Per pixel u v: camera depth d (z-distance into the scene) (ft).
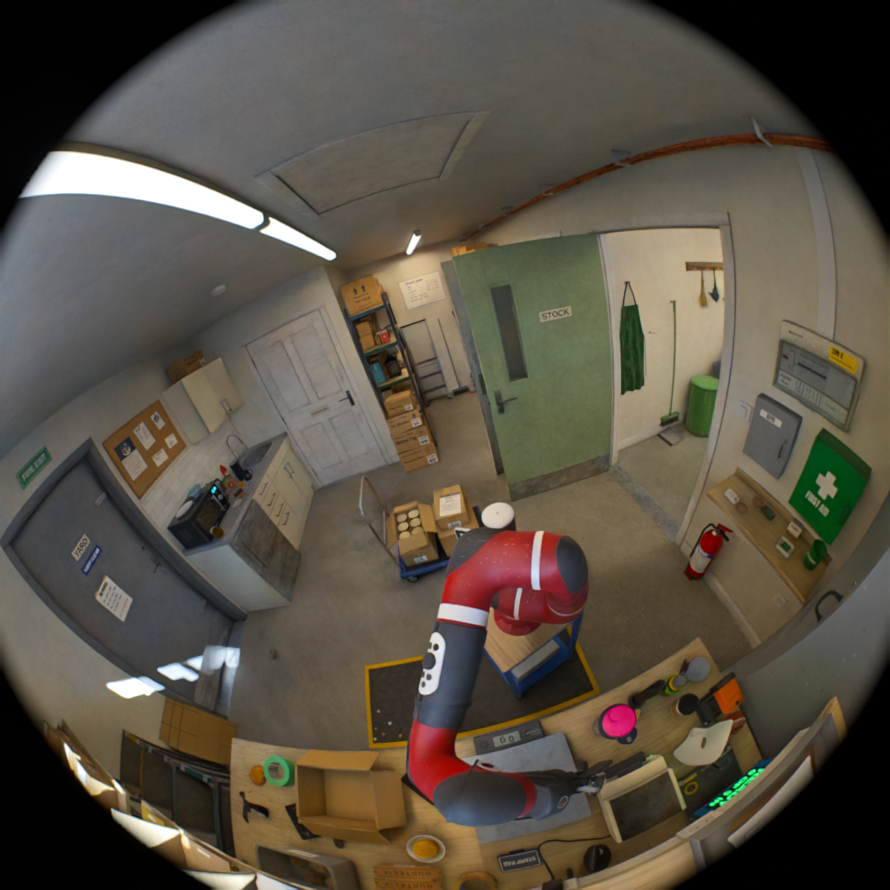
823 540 1.585
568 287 5.425
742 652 2.877
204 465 7.791
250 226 2.306
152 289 2.420
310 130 1.277
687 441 8.029
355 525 9.634
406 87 1.051
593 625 4.935
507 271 5.224
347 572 7.993
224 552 5.953
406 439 10.588
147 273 1.938
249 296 7.181
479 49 0.648
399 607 6.655
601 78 0.812
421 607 6.518
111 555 3.719
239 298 6.660
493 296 6.795
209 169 1.093
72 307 1.088
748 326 2.452
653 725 1.496
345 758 1.728
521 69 0.876
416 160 2.565
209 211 1.485
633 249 5.576
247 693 4.969
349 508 10.497
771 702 0.771
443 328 14.683
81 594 2.426
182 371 6.757
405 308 13.838
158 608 4.540
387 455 11.904
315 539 9.549
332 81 0.765
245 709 4.556
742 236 1.823
